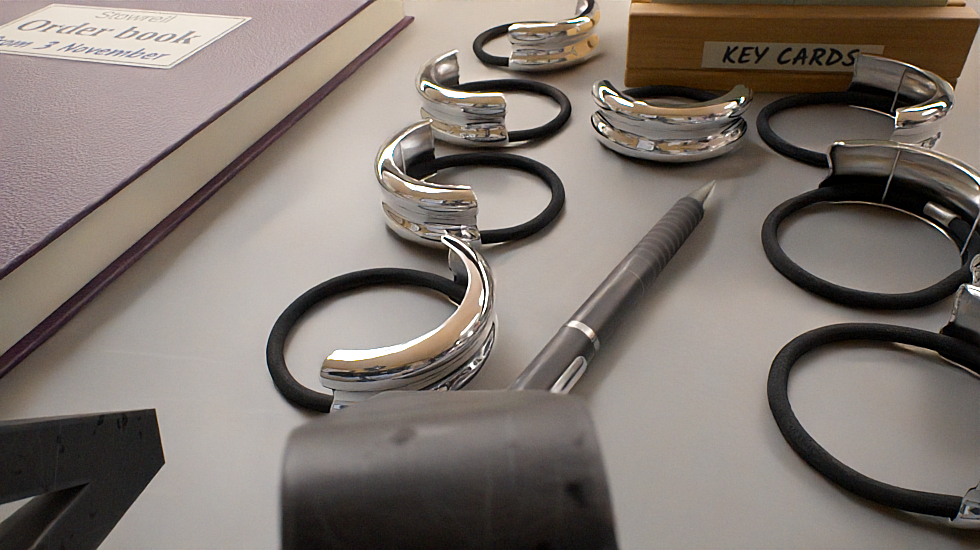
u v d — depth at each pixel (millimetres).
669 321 177
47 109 239
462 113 241
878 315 174
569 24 289
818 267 190
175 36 288
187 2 324
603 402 158
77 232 192
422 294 190
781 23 256
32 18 317
